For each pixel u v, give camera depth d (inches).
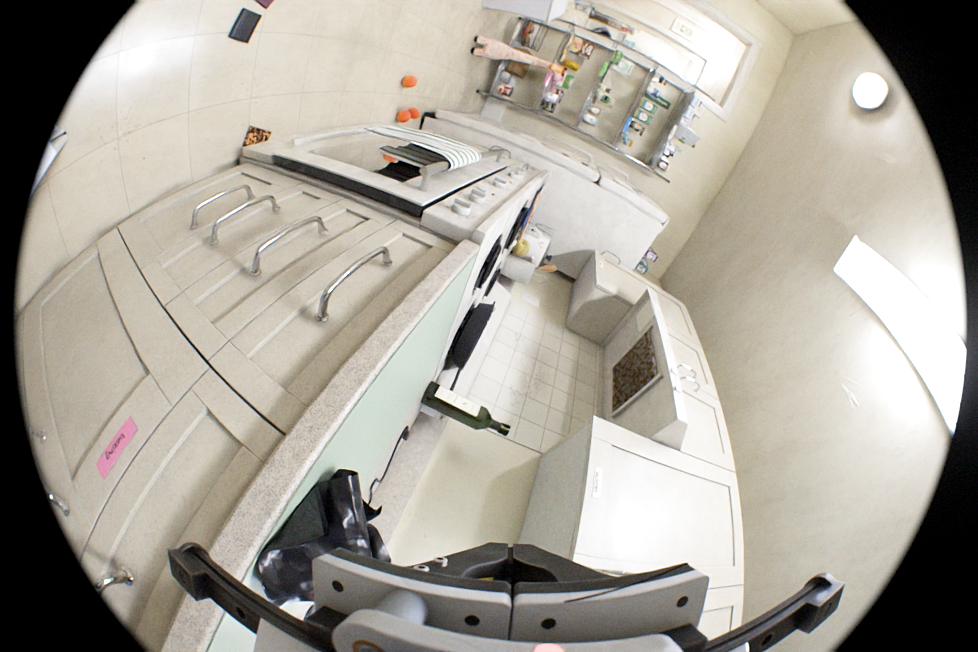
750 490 31.34
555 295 68.83
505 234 34.92
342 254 17.00
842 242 24.82
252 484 6.27
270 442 8.17
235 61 13.80
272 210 17.71
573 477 25.90
